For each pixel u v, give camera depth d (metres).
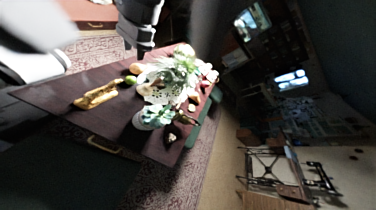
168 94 0.662
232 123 2.413
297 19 3.148
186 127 0.649
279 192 1.269
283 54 3.894
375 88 2.249
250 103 3.916
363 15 1.651
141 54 0.351
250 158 2.002
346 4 1.797
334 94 4.331
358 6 1.644
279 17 3.387
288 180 1.611
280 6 3.213
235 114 2.737
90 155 0.458
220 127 2.011
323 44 3.069
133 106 0.488
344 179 1.338
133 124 0.447
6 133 0.467
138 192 0.831
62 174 0.388
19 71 0.293
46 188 0.356
